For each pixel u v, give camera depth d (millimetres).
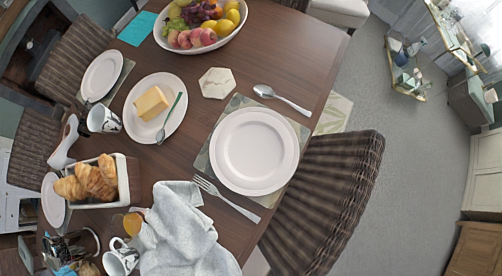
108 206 353
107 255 332
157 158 476
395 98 1337
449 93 1307
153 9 586
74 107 507
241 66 526
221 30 482
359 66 1383
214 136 464
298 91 512
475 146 1167
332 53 540
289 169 452
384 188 1201
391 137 1273
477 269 538
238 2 493
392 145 1261
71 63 504
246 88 513
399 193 1191
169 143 484
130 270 339
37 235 398
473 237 774
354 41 1436
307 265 312
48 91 437
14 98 581
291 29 556
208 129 491
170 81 500
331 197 373
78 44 492
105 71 519
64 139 449
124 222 403
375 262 1093
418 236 1117
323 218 359
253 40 545
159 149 481
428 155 1247
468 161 1235
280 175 450
